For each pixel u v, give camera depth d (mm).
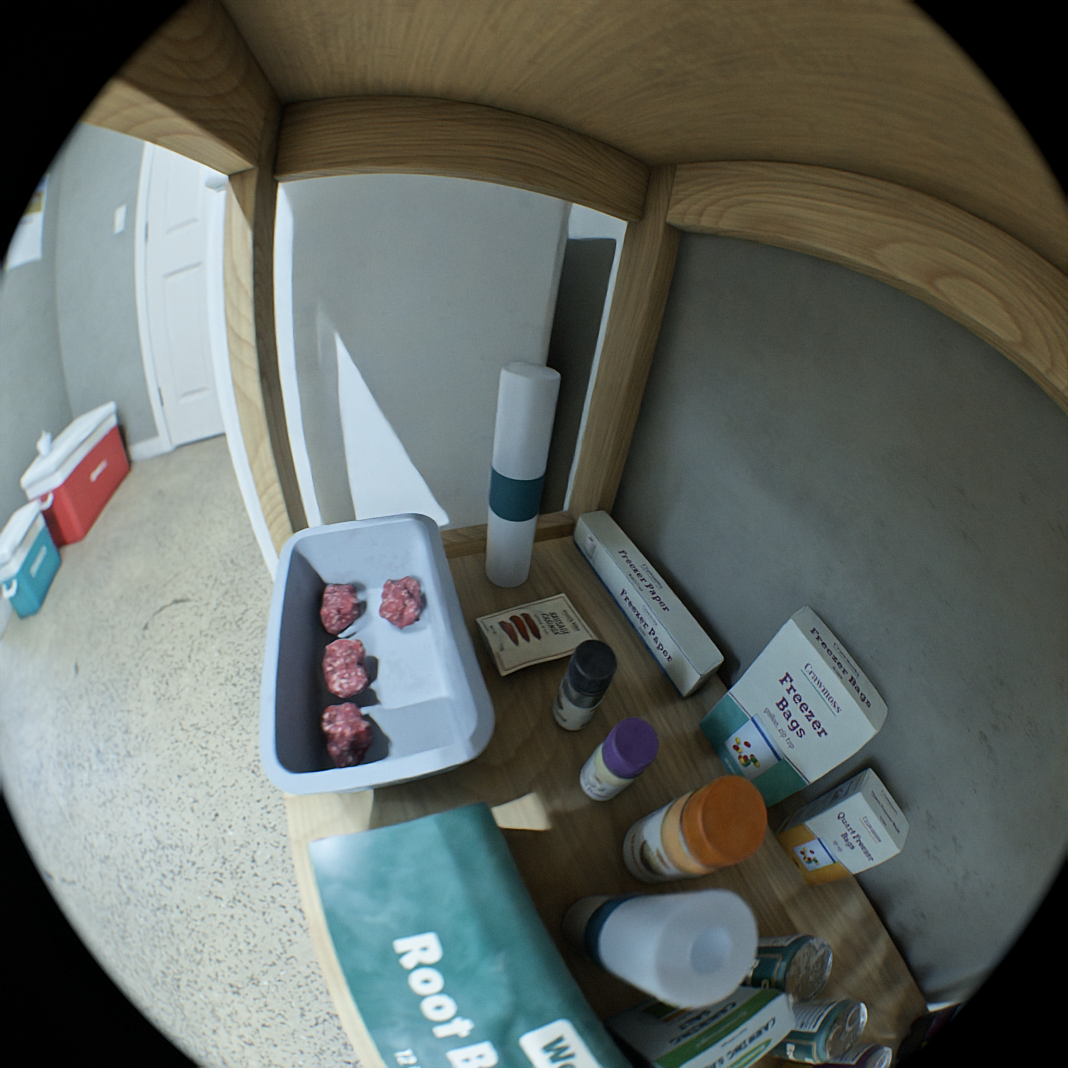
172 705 375
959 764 119
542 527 654
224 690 466
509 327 536
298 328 375
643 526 594
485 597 480
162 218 428
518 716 357
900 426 204
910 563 208
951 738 138
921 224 93
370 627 396
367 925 104
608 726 364
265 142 126
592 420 586
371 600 427
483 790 287
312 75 95
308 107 137
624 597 490
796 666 251
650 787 310
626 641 463
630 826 276
